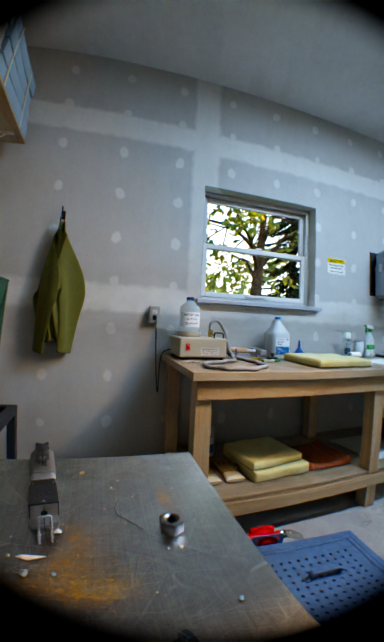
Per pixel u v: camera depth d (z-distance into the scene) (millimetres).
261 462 1572
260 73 2104
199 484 494
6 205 1767
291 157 2426
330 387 1553
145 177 2044
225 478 1542
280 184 2378
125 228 1989
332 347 2465
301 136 2472
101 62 1976
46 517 321
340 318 2503
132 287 1986
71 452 1823
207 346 1771
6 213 1765
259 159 2329
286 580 919
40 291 1741
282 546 1100
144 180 2041
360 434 2281
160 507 421
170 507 422
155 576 287
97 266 1924
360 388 1618
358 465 1728
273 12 1569
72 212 1889
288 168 2410
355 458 1831
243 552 331
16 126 1548
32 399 1770
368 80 2028
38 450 474
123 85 2020
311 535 1403
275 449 1763
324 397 2421
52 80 1868
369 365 1728
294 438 2198
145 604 246
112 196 1971
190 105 2171
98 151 1953
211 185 2193
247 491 1442
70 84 1906
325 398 2424
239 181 2265
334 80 2087
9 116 1454
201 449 1340
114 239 1964
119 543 336
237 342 2202
